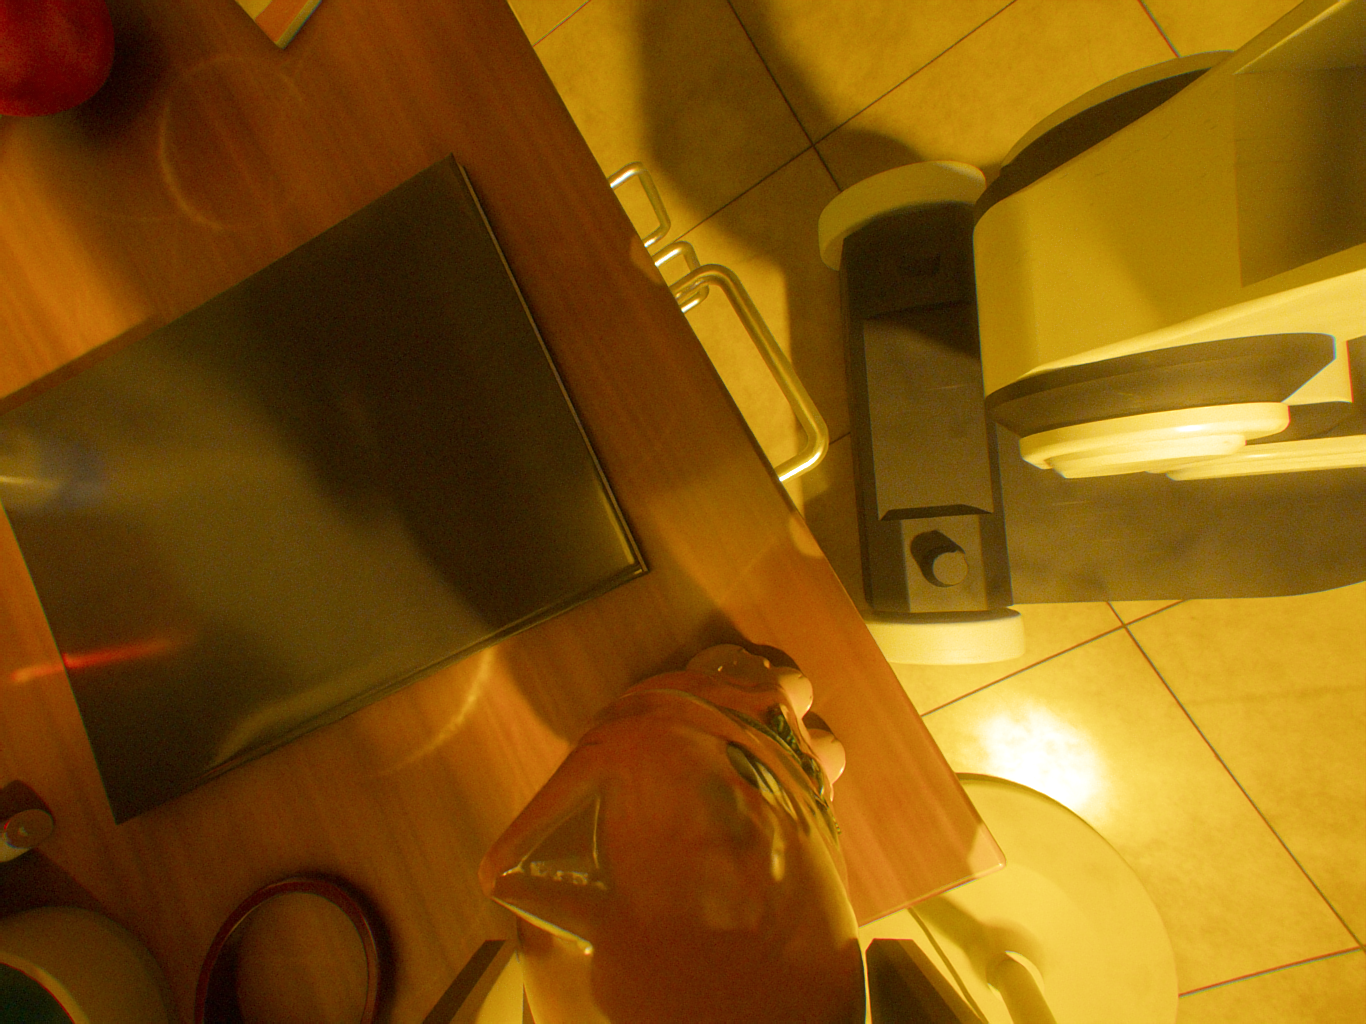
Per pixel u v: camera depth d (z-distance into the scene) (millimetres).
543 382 237
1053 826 880
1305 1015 853
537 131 251
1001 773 922
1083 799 901
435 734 253
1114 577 748
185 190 284
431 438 246
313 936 261
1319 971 850
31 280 299
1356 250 246
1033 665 918
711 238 1031
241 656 261
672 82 1051
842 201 824
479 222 244
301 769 265
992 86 950
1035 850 874
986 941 848
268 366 262
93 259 292
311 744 265
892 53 981
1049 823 881
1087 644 904
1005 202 376
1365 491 707
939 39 968
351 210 267
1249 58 276
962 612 891
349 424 254
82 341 293
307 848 263
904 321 782
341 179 269
